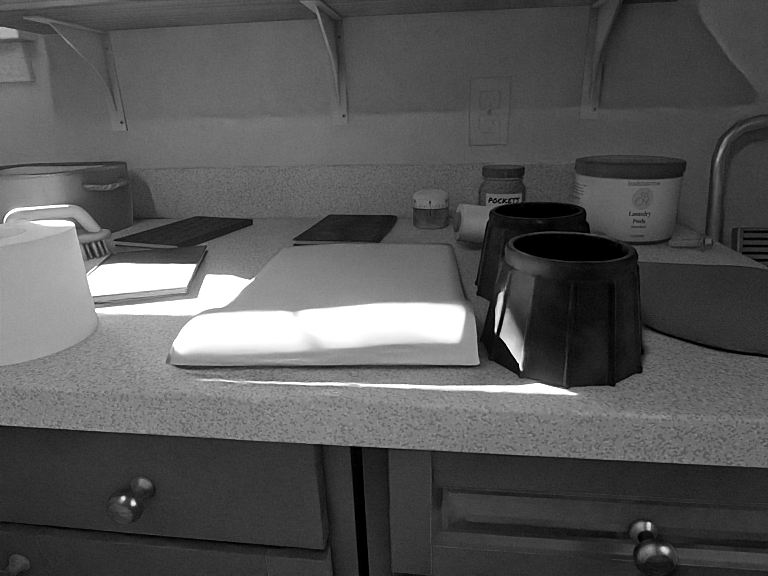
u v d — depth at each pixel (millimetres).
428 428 329
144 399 349
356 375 364
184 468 414
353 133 885
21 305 386
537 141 852
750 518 371
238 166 922
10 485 447
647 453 316
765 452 306
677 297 473
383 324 375
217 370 376
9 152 976
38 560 479
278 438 347
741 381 341
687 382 342
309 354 365
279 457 398
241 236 802
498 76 824
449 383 350
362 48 834
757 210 848
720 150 787
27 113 943
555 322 336
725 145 783
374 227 791
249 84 876
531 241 404
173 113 910
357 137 886
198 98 895
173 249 690
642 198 661
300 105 878
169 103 905
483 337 406
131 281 556
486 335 400
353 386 349
